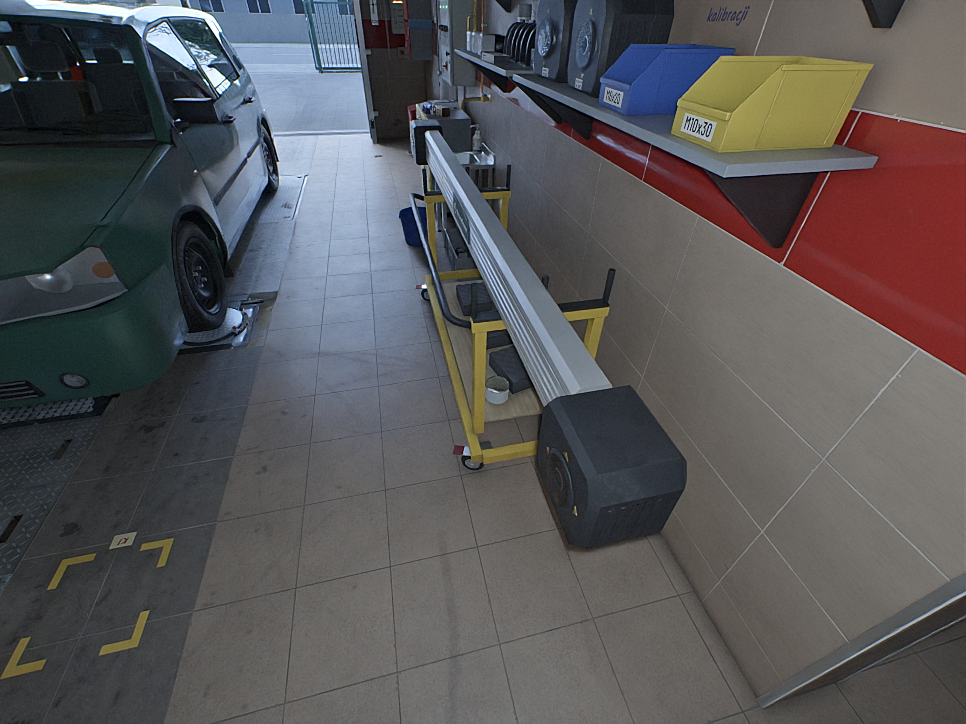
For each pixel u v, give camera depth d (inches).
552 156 80.60
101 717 44.49
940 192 25.72
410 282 115.86
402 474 68.18
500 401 70.64
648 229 54.43
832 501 35.07
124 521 61.19
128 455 70.06
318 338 95.60
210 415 77.17
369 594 54.19
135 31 90.67
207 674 47.46
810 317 34.78
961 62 24.09
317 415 77.65
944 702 46.82
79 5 92.98
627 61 40.70
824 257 33.02
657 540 60.46
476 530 61.10
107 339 64.22
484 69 97.43
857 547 33.56
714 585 51.13
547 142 82.01
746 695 46.92
